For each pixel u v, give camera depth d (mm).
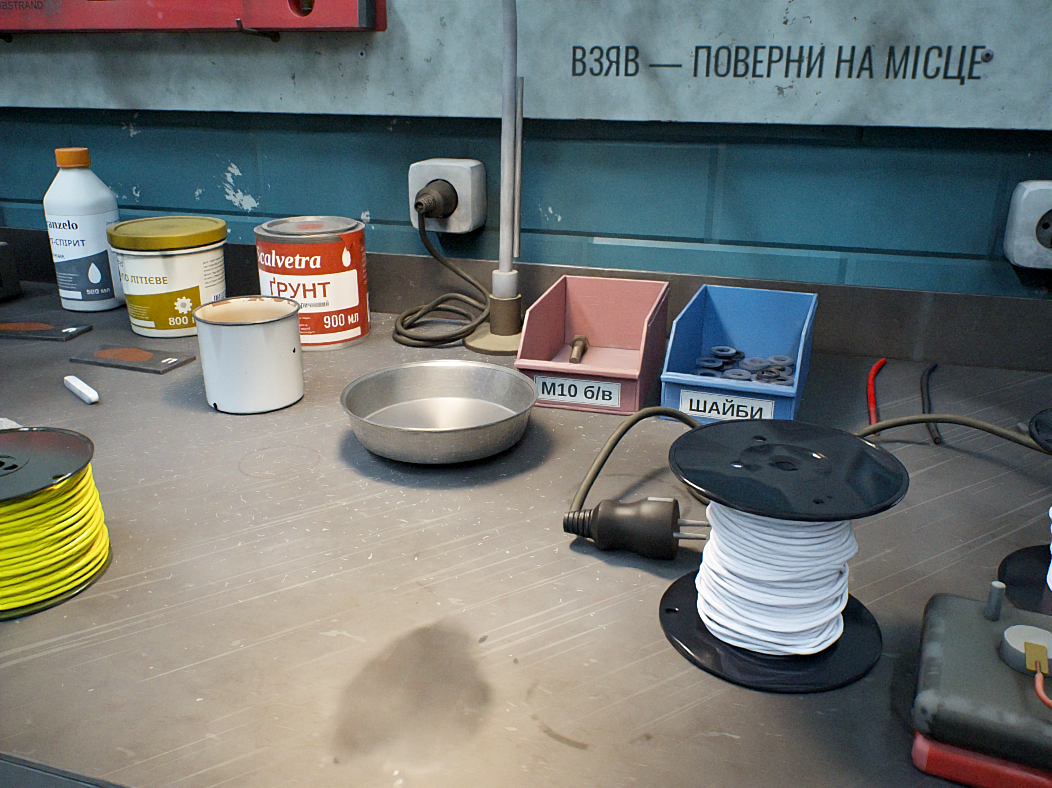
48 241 1170
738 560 449
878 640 468
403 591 516
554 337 889
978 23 766
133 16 959
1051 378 850
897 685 440
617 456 687
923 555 553
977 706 367
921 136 838
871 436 723
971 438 719
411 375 759
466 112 924
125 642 472
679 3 830
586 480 597
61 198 1017
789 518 402
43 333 967
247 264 1092
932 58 785
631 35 852
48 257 1179
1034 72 766
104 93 1044
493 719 418
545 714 421
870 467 448
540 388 775
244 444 708
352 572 535
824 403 790
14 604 494
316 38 945
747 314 870
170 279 942
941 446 705
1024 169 823
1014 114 781
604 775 386
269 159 1048
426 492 632
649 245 948
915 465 672
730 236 920
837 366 882
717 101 849
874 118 814
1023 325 857
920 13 776
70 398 801
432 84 925
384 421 720
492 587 520
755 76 831
